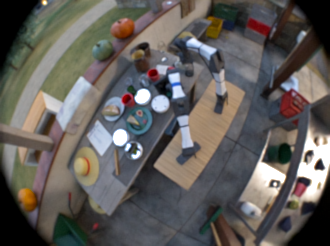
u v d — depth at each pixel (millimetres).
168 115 1007
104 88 1122
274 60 1804
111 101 1118
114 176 922
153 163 1635
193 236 1212
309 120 639
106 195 878
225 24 2267
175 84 686
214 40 2137
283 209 497
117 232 1350
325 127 564
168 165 867
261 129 1511
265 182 1112
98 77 973
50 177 822
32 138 602
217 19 2019
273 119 1467
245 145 1498
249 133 1533
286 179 615
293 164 618
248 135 1528
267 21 1495
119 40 1071
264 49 1918
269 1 1173
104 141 1025
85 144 1055
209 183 1439
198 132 904
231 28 2093
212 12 2308
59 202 1002
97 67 995
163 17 1219
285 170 1236
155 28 1242
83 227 1406
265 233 438
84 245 839
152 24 1159
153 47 1436
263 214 971
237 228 1132
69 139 960
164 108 984
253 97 1672
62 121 883
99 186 910
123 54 1097
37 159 1339
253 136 1509
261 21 1479
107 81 1111
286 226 401
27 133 580
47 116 1472
